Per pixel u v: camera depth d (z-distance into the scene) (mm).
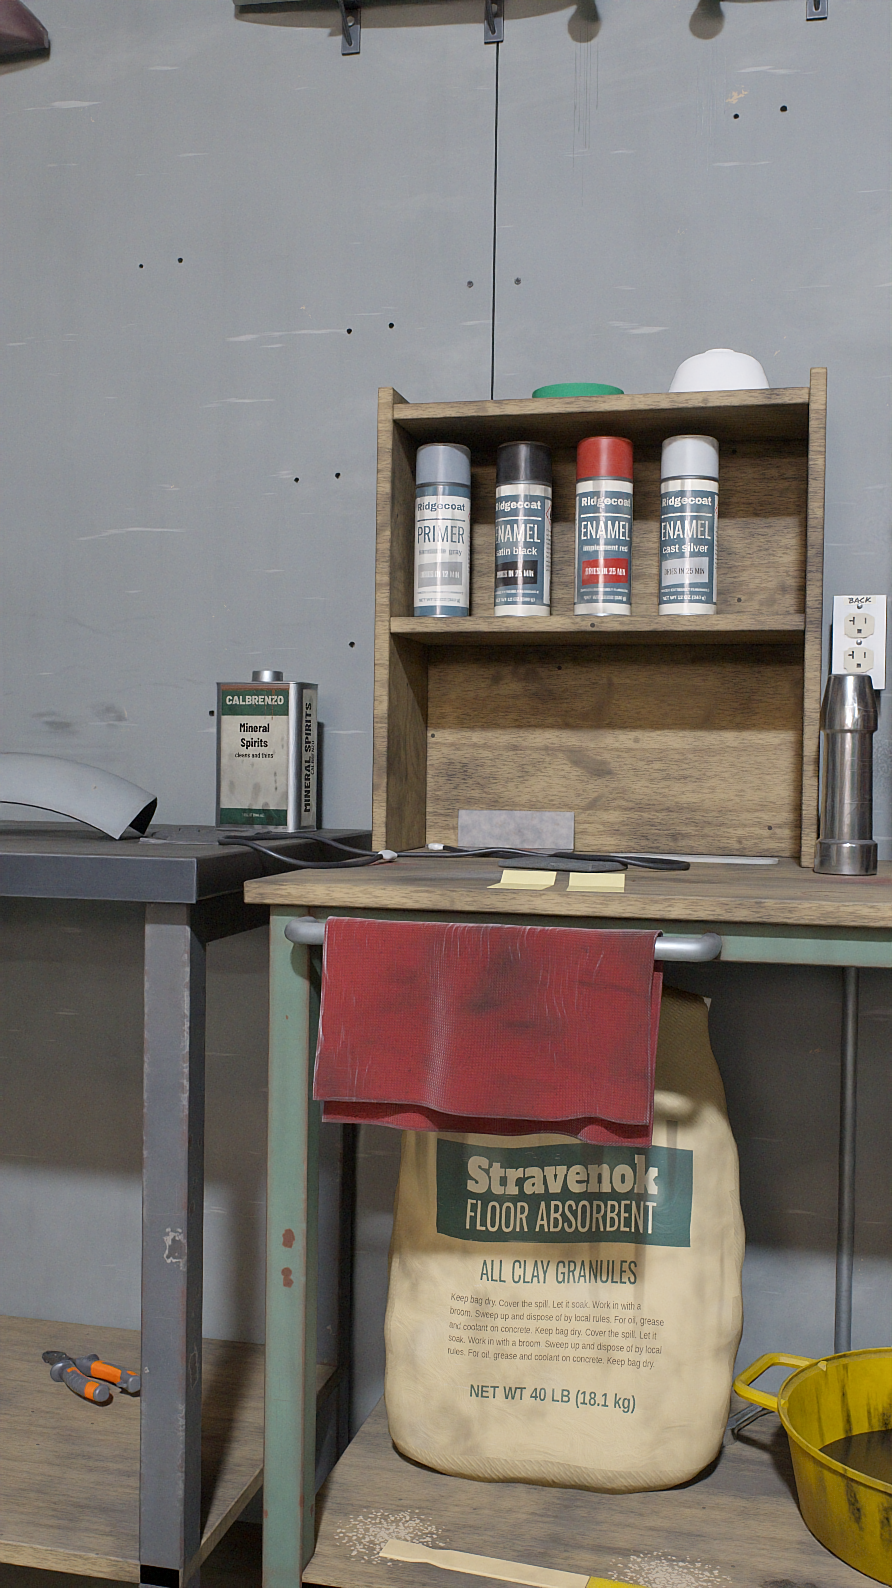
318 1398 1791
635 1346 1483
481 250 1879
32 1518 1486
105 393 2001
